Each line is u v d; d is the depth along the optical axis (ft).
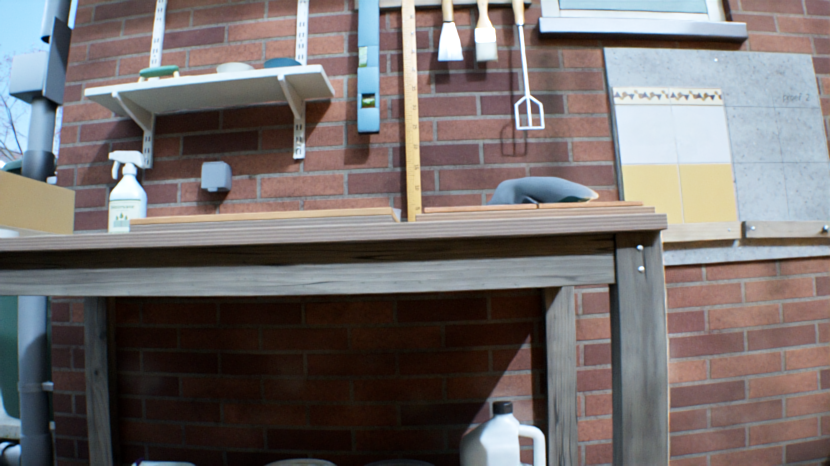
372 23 4.225
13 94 4.405
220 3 4.463
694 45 4.291
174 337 4.121
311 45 4.381
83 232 4.250
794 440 3.861
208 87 3.862
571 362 3.870
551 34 4.243
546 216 2.282
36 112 4.477
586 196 2.472
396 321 4.090
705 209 4.048
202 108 4.345
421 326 4.080
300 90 4.070
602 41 4.314
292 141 4.283
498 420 3.489
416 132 4.169
